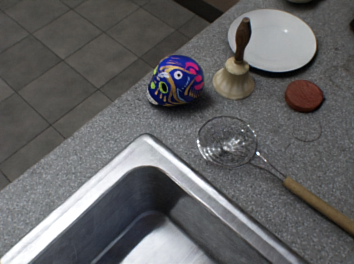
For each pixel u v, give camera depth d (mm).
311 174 586
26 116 1723
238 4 818
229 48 742
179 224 699
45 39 2010
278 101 667
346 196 565
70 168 591
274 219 545
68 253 581
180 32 2043
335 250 520
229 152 608
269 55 724
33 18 2105
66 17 2111
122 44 1989
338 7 813
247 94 669
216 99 669
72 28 2059
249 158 601
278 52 728
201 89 624
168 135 626
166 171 586
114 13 2131
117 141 619
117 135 626
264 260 516
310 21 787
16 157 1602
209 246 651
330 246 523
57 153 606
